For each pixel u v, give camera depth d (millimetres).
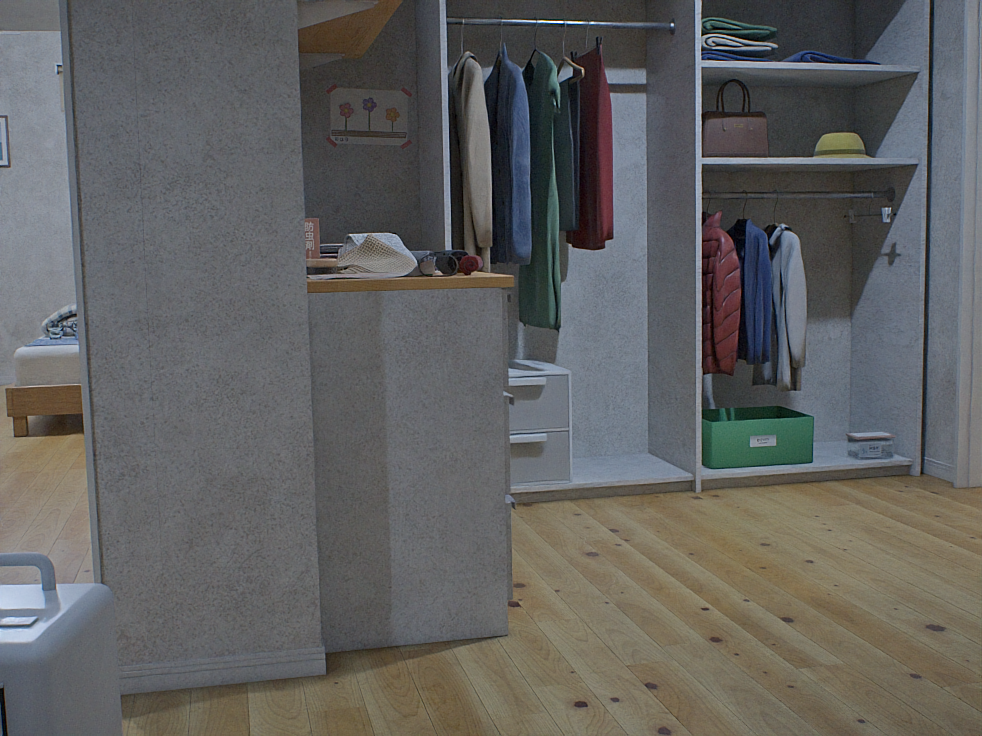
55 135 7542
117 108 2167
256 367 2284
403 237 4141
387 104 4072
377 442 2479
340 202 4074
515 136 3672
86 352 2199
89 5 2135
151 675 2299
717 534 3443
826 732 2055
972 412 3969
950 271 4057
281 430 2309
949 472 4110
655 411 4356
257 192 2246
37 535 3581
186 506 2282
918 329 4144
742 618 2682
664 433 4276
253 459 2303
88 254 2185
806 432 4167
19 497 4141
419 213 4144
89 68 2148
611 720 2128
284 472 2320
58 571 3176
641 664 2405
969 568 3039
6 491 4245
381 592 2519
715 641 2533
